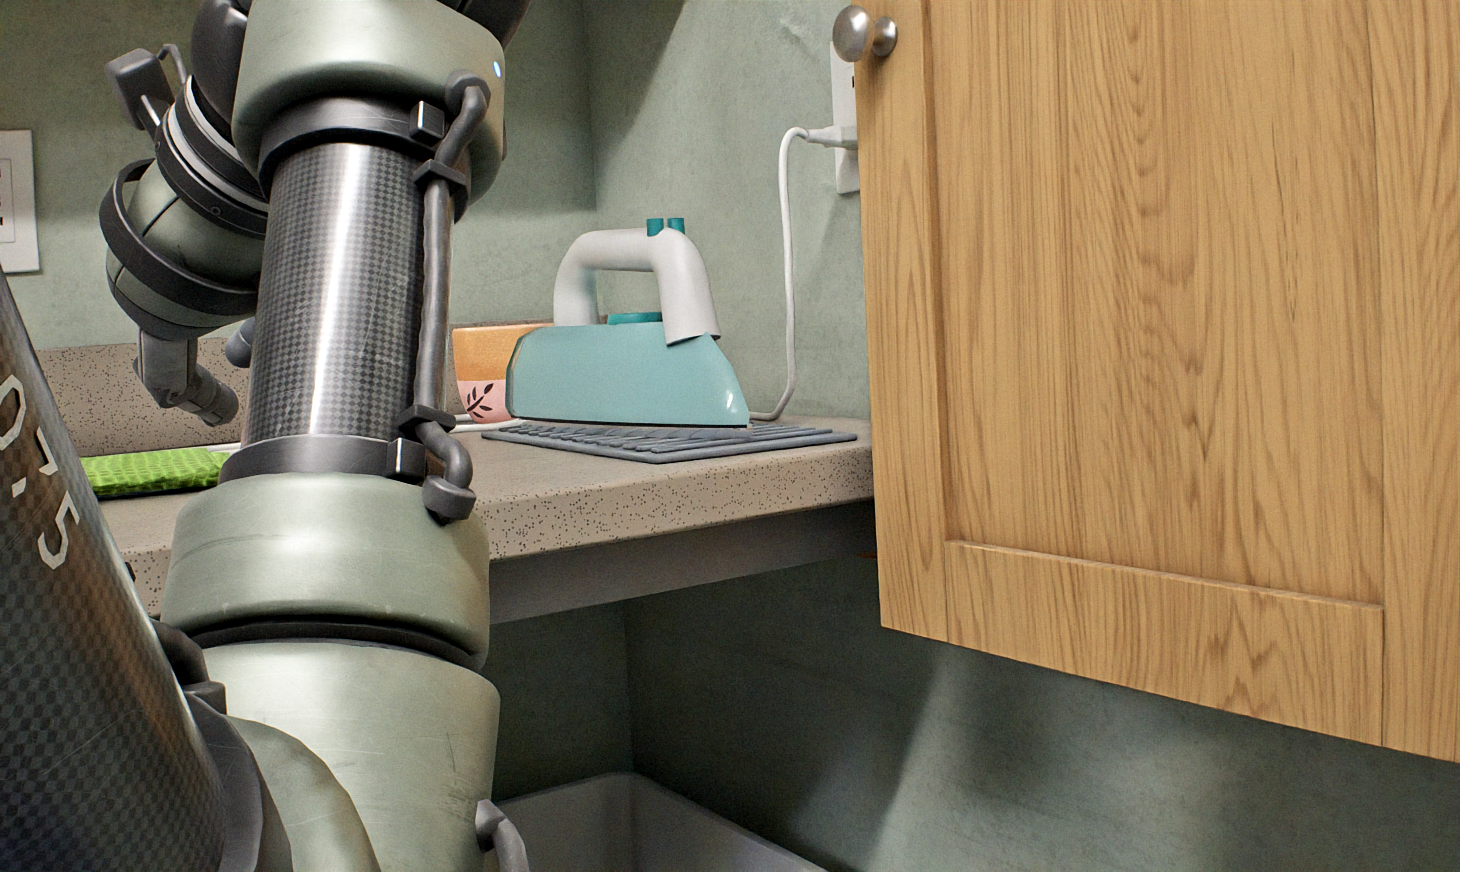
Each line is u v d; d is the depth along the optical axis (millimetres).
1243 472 631
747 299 1180
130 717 160
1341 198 577
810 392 1120
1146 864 878
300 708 279
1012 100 725
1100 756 902
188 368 539
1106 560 703
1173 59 640
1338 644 590
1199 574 657
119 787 159
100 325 1121
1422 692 558
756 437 879
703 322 909
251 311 489
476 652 333
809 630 1153
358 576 305
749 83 1147
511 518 727
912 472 806
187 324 487
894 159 793
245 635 301
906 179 786
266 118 378
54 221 1096
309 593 300
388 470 328
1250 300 619
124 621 161
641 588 812
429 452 348
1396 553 563
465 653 325
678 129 1242
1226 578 644
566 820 1300
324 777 215
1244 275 620
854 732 1116
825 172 1076
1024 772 961
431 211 367
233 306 477
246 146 389
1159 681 673
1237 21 609
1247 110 610
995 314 750
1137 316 672
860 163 817
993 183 742
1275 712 620
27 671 141
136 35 1124
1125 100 665
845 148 1026
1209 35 622
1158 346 663
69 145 1099
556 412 1006
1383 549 577
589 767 1401
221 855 184
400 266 358
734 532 848
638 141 1300
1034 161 716
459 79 372
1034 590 736
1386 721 573
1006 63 726
